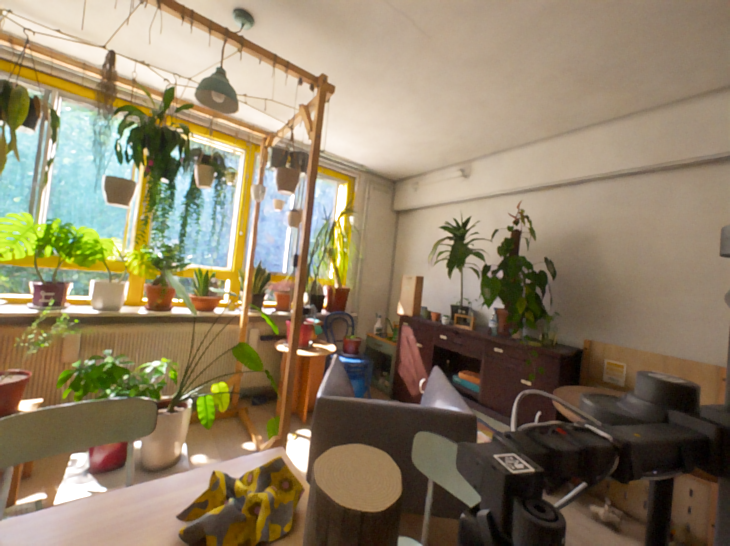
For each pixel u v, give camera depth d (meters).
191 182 1.909
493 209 2.755
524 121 2.127
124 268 2.264
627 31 1.333
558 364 1.880
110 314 2.020
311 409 2.592
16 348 1.835
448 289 3.071
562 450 0.376
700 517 1.545
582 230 2.170
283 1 1.366
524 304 1.995
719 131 1.612
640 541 1.574
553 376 1.899
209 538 0.502
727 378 0.478
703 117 1.665
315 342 2.709
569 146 2.197
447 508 1.215
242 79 1.986
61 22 1.644
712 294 1.644
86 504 0.587
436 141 2.573
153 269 2.278
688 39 1.340
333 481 0.316
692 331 1.690
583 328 2.105
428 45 1.532
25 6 1.557
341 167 3.296
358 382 2.856
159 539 0.531
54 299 1.903
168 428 1.517
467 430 1.226
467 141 2.514
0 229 1.771
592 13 1.266
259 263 2.667
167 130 1.422
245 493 0.594
